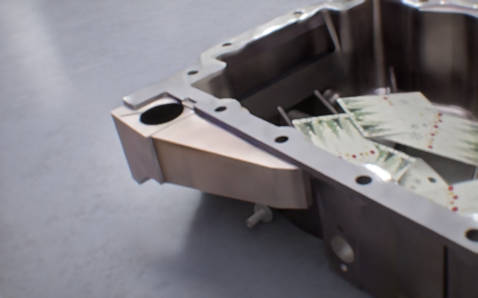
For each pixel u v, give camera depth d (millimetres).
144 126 344
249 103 429
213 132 324
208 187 325
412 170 382
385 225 270
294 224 377
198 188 331
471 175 380
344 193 279
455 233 214
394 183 247
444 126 406
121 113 365
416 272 251
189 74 397
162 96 374
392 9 467
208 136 321
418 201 234
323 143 382
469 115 447
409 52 467
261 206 385
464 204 325
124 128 360
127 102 369
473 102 439
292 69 461
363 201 247
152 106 367
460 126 406
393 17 469
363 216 281
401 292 269
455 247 211
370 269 297
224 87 398
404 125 406
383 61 496
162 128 338
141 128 342
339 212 291
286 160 286
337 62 478
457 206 326
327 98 467
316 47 476
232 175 306
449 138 394
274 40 445
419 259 245
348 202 281
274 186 290
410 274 255
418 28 447
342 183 254
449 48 439
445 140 392
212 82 390
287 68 461
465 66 436
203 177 323
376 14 481
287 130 303
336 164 268
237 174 303
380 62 497
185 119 344
